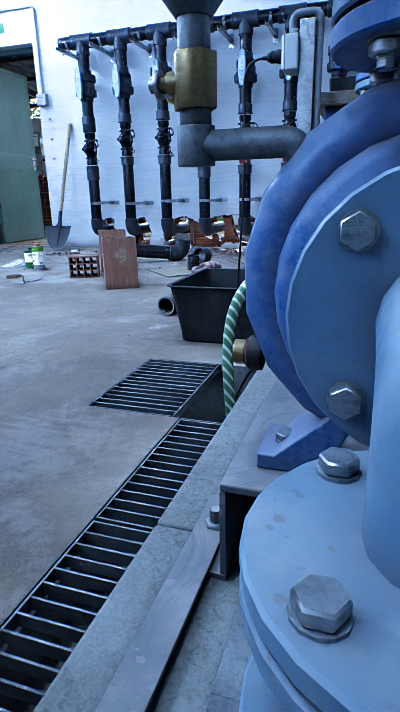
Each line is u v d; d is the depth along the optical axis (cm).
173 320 223.0
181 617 39.5
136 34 460.3
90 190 521.9
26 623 67.0
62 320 227.6
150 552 48.5
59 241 535.6
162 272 362.1
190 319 185.4
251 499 53.3
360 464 27.9
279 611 18.2
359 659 16.3
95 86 512.4
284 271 37.0
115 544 81.5
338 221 28.1
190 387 145.4
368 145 34.0
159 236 539.6
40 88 531.8
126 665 35.5
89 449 110.1
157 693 34.7
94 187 520.1
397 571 19.0
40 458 106.8
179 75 37.6
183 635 39.3
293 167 36.6
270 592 19.1
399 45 29.7
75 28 501.1
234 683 34.9
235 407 81.2
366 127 33.7
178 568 44.7
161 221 508.0
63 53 482.0
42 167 898.3
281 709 24.9
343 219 27.8
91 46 461.8
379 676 15.7
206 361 166.8
